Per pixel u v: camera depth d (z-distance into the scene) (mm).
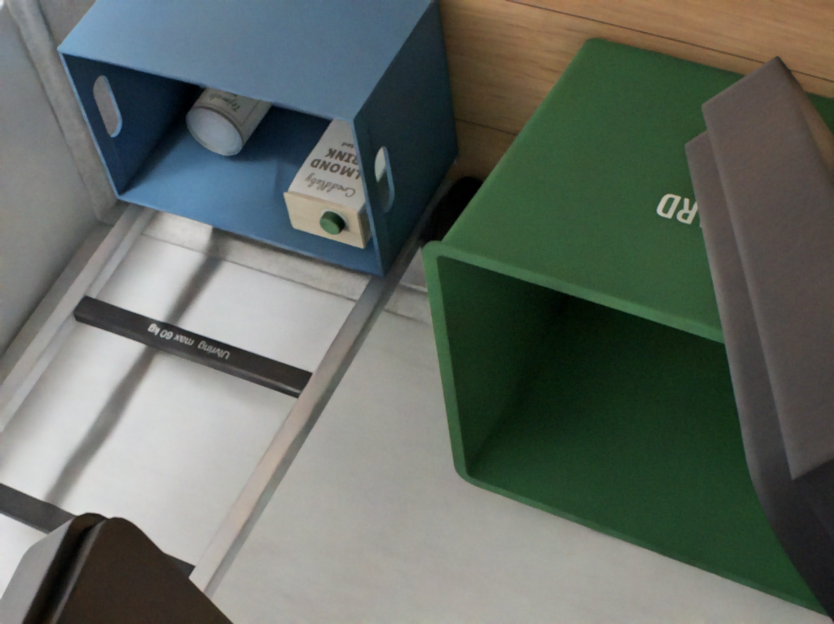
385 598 1561
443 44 1505
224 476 1690
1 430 1636
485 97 1555
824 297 52
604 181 1272
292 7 1481
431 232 1640
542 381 1611
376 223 1506
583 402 1585
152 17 1521
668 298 1182
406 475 1637
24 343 1865
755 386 54
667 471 1520
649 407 1562
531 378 1616
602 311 1635
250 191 1680
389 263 1573
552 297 1600
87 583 95
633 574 1510
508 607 1523
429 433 1659
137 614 97
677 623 1469
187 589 103
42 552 100
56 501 1723
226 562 1467
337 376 1558
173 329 1636
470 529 1582
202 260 1874
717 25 1293
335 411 1704
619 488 1525
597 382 1593
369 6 1457
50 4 1669
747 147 67
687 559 1470
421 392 1692
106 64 1608
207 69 1456
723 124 71
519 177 1294
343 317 1775
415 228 1634
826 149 66
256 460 1692
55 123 1791
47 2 1663
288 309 1800
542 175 1290
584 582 1518
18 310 1860
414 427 1668
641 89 1333
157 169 1733
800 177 61
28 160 1769
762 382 54
